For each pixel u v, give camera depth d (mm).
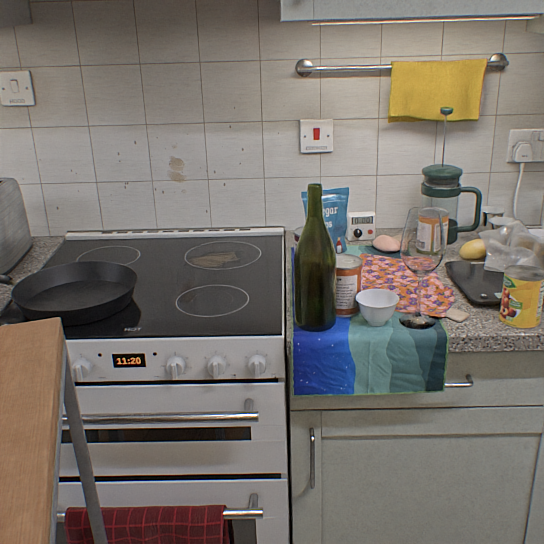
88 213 1791
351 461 1412
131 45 1619
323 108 1674
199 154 1724
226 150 1719
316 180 1749
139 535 1351
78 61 1635
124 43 1617
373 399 1341
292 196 1767
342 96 1662
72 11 1589
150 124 1695
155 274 1548
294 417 1361
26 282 1434
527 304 1232
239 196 1768
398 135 1700
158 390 1300
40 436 821
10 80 1642
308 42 1612
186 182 1754
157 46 1619
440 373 1263
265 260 1610
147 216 1793
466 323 1280
